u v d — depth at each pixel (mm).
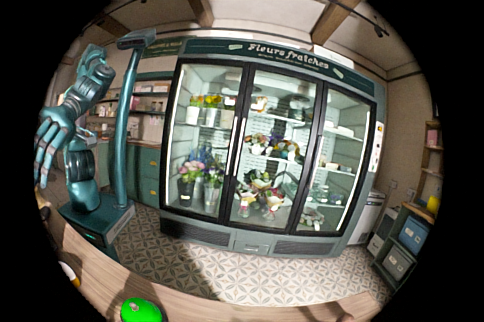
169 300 156
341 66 993
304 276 1121
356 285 877
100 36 1454
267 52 1032
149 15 1364
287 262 1326
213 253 1344
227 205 1282
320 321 129
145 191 1765
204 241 1376
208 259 1248
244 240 1342
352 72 990
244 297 879
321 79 1040
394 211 1167
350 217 1232
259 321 144
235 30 1670
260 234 1319
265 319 148
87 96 213
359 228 1480
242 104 1131
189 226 1355
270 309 168
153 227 1494
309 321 134
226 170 1174
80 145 370
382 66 1488
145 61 1830
